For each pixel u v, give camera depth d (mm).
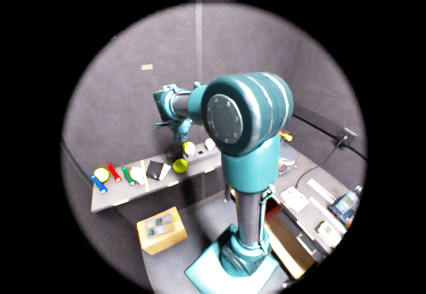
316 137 979
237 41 676
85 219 548
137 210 1098
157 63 575
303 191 825
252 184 206
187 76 676
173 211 1254
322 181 888
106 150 690
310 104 944
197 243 1266
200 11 508
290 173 945
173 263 1117
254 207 255
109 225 780
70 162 574
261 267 515
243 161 189
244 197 248
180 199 1299
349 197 583
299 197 713
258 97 138
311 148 1042
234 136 169
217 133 194
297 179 902
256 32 685
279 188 844
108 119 610
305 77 907
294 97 1041
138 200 1034
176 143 893
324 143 935
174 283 989
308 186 856
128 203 1000
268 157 187
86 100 512
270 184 213
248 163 189
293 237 1112
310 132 1012
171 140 861
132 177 626
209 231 1361
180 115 334
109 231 747
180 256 1168
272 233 1148
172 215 1223
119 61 496
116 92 562
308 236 653
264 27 682
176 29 522
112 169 645
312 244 635
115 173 668
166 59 583
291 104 180
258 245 325
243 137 161
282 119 174
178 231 1115
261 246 333
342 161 844
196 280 477
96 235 585
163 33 510
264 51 784
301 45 832
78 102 495
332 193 807
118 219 956
